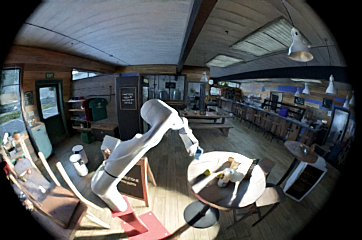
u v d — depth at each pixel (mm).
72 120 2657
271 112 3511
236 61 3483
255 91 7776
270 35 1085
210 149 2718
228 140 3218
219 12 997
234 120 5604
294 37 341
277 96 6012
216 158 868
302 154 617
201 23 983
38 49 710
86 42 1705
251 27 1139
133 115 2489
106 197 303
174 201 1182
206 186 557
